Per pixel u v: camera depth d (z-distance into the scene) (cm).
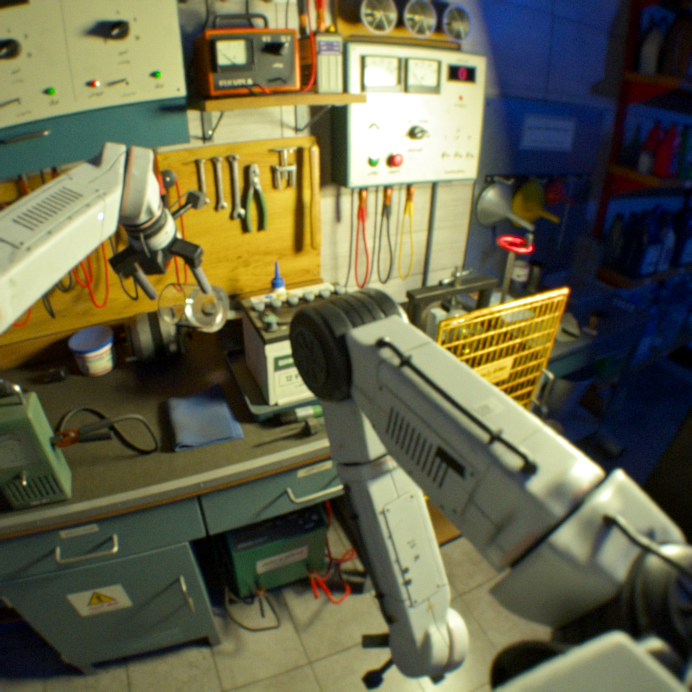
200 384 100.3
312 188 107.9
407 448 35.4
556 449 27.3
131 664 117.4
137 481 76.6
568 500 23.6
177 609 100.6
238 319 108.2
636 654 12.9
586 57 115.3
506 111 117.0
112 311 112.4
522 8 101.2
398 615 44.5
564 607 22.3
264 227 112.1
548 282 154.9
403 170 107.9
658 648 15.2
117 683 111.9
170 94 75.2
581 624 21.5
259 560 118.9
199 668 116.6
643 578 18.8
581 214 150.1
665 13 113.4
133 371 106.2
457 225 134.9
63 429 88.7
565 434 159.6
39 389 101.9
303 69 84.7
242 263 117.2
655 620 16.7
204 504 82.0
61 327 109.8
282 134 104.0
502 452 27.6
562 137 128.2
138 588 90.9
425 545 45.3
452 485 31.1
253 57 74.1
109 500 72.9
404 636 44.3
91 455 82.5
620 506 23.0
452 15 93.6
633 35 112.3
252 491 84.3
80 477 77.6
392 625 46.5
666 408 188.7
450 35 96.1
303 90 77.5
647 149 128.6
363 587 136.9
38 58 64.4
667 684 11.4
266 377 88.4
